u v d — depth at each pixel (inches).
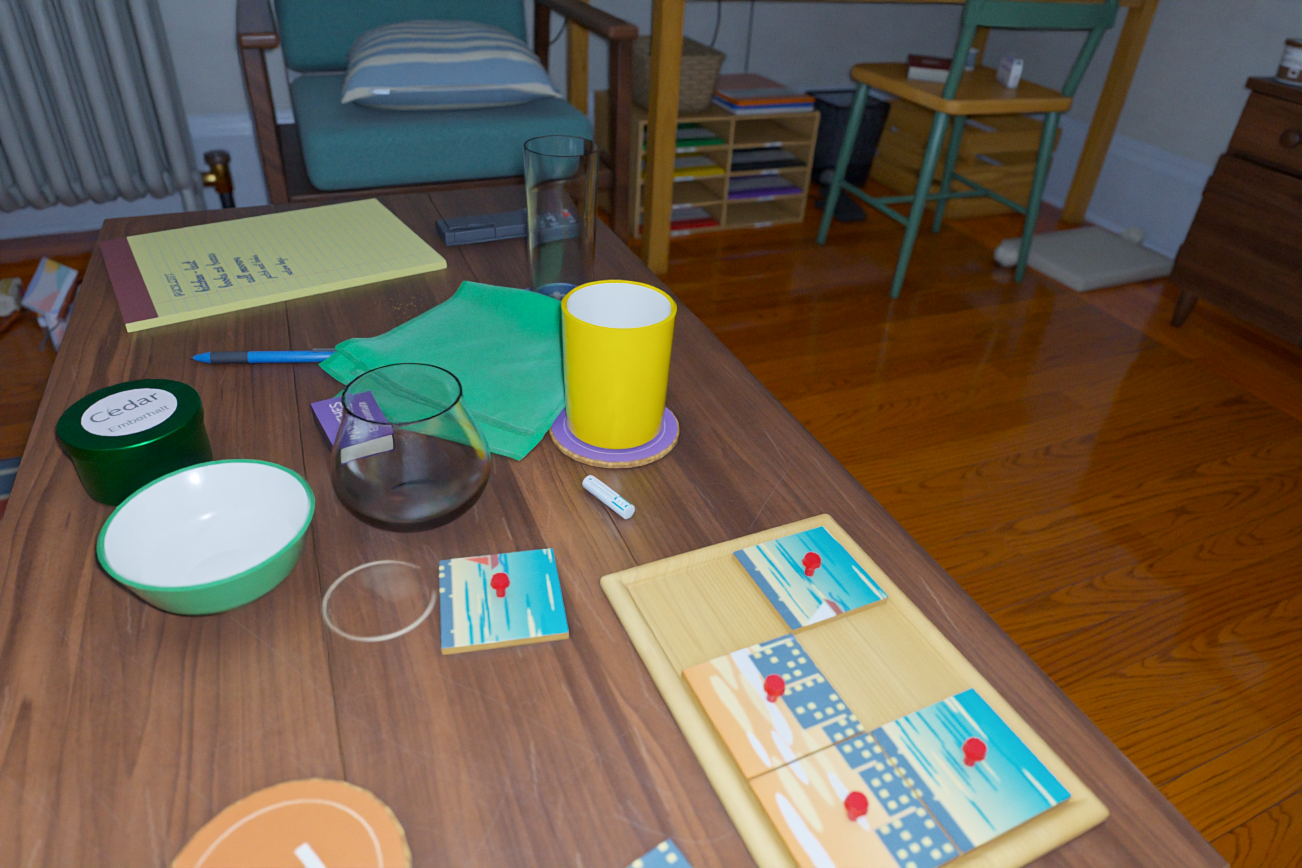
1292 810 34.77
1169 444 58.22
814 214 93.44
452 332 28.78
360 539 20.14
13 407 54.23
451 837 14.11
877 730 15.99
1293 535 50.43
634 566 19.95
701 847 14.24
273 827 13.60
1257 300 65.61
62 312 61.34
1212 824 34.11
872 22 101.75
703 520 21.53
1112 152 93.19
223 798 14.40
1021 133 91.88
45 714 15.51
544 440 24.07
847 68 103.93
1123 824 15.00
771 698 16.31
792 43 99.14
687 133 83.84
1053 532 49.50
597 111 87.42
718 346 29.49
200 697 16.09
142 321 27.95
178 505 18.75
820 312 72.60
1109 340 71.38
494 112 60.92
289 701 16.17
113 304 29.46
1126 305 77.77
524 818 14.49
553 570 19.34
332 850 13.36
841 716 16.22
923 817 14.52
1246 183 64.68
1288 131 59.79
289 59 66.94
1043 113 101.35
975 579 45.79
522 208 40.02
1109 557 47.88
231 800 14.38
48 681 16.13
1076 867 14.28
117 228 35.27
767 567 19.63
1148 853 14.55
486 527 20.79
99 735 15.23
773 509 22.07
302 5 65.71
